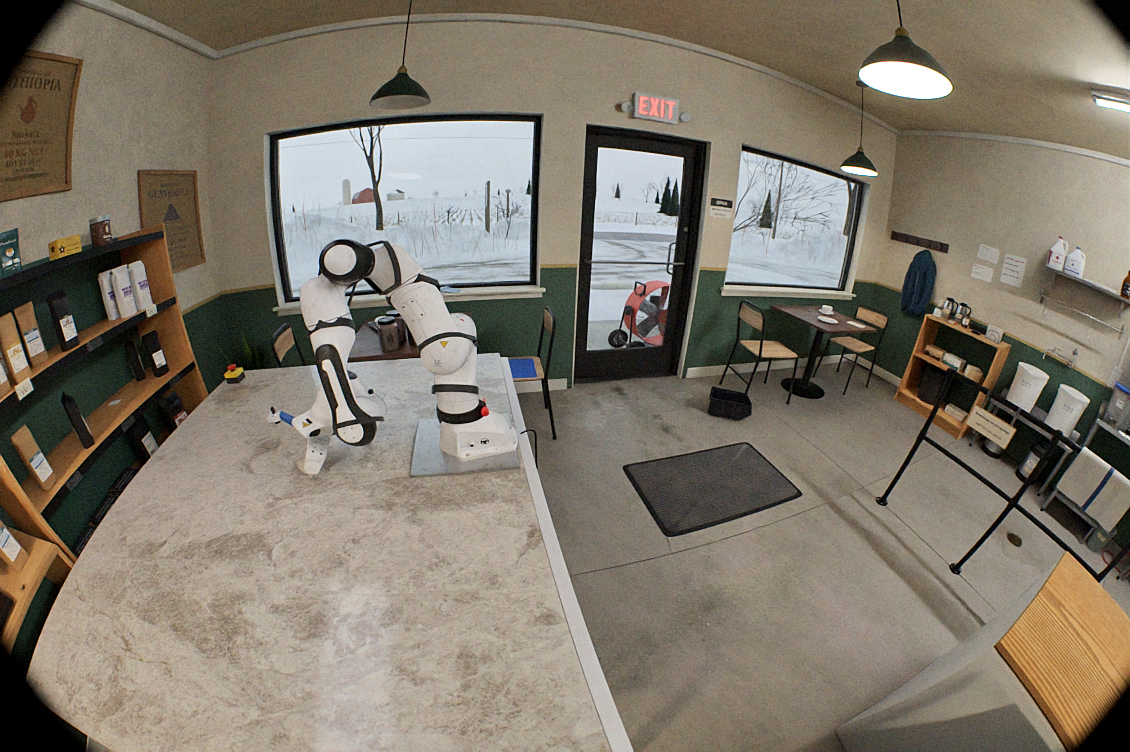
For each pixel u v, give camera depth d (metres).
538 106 2.004
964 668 0.383
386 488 0.870
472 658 0.493
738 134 2.370
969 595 1.025
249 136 1.550
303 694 0.349
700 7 1.396
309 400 1.225
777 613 1.214
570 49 1.845
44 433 0.495
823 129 2.474
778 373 3.445
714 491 1.944
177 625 0.359
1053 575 0.411
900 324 3.171
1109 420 0.931
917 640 0.916
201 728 0.195
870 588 1.242
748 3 1.243
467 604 0.598
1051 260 1.412
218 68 1.205
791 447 2.329
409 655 0.477
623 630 1.197
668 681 0.981
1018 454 1.890
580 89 2.002
